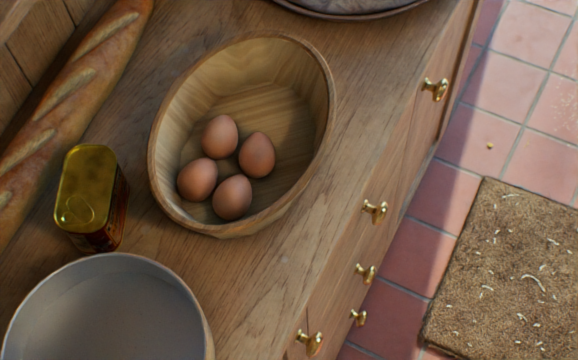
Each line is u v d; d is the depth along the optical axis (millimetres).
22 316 886
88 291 935
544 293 1810
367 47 1054
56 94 998
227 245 960
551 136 1964
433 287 1837
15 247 974
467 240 1865
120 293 932
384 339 1798
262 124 1013
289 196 892
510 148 1958
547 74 2029
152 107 1037
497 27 2088
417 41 1054
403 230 1893
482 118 1993
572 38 2063
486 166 1944
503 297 1811
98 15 1095
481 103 2008
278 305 929
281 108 1020
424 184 1934
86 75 1008
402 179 1475
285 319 922
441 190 1926
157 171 929
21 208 963
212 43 1070
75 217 894
